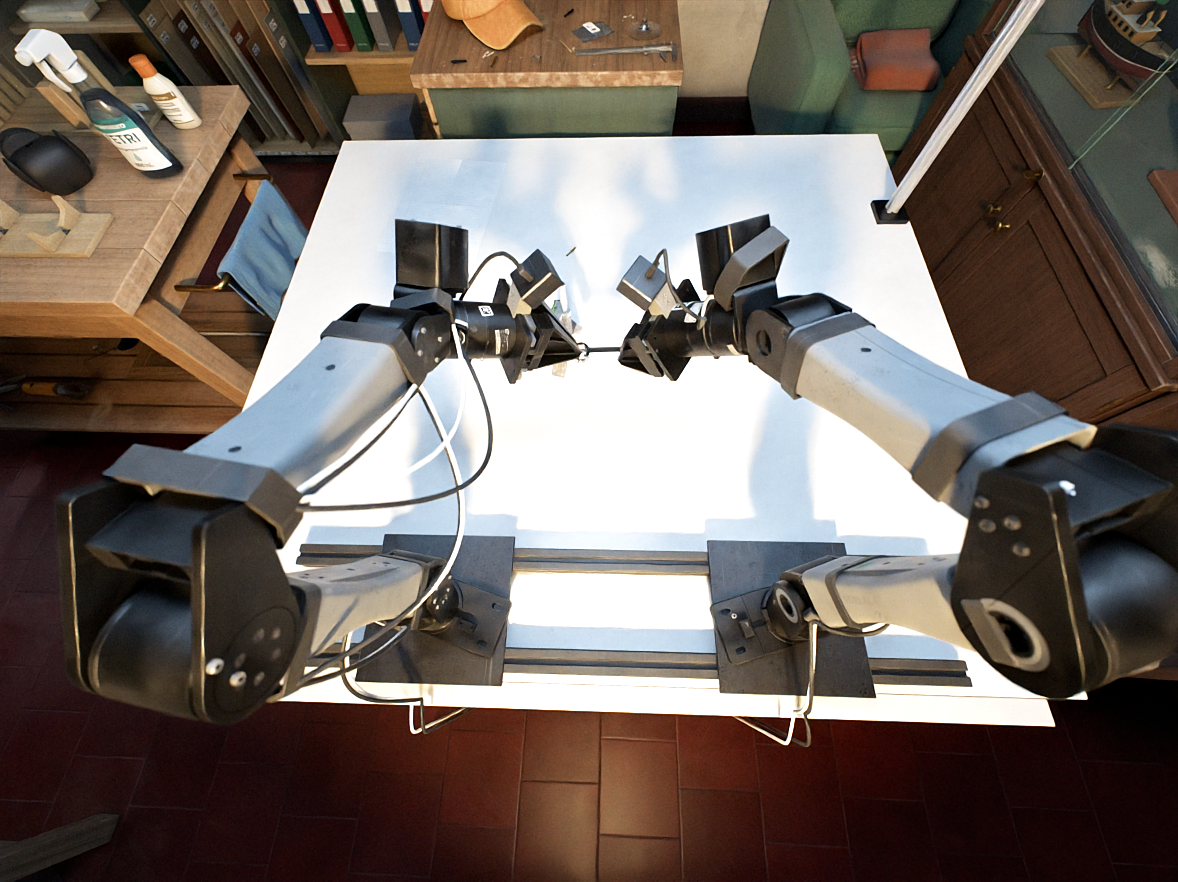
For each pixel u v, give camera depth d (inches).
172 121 36.94
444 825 44.03
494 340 18.99
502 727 47.23
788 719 46.79
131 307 31.31
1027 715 22.55
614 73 39.23
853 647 22.62
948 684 22.06
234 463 9.27
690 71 79.45
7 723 48.69
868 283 33.80
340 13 66.71
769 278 16.89
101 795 45.82
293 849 43.62
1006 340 44.20
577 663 23.08
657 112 42.41
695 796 44.39
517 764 45.88
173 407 55.07
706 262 17.35
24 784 46.40
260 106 79.70
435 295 16.25
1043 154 40.61
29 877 41.37
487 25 40.25
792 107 59.63
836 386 12.53
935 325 32.09
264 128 82.48
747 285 16.78
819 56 54.55
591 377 31.16
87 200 34.36
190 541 8.74
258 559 9.33
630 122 43.31
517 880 42.21
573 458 28.75
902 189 34.26
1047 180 39.71
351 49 69.74
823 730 46.31
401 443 29.52
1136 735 45.38
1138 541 9.06
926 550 25.82
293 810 44.86
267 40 72.20
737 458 28.43
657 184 38.85
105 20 67.07
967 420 9.48
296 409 11.39
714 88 81.73
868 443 28.58
